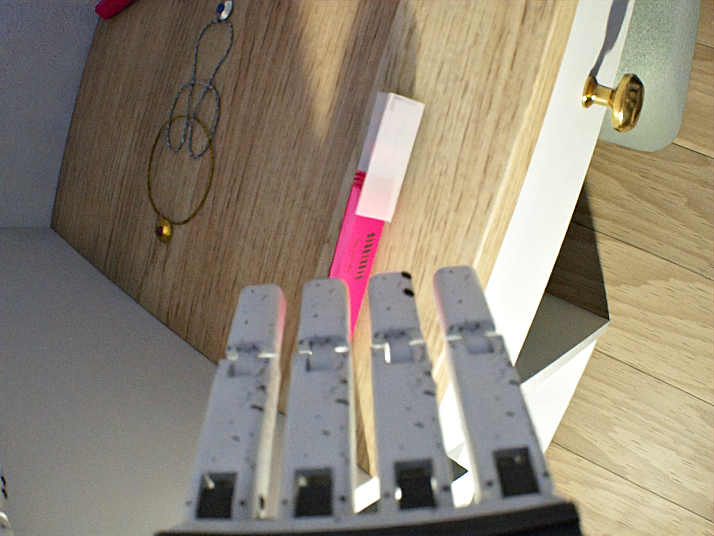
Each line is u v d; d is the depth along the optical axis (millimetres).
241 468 108
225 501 102
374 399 124
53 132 429
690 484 798
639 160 851
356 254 245
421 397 121
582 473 916
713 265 784
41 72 396
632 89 251
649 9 462
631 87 251
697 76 778
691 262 806
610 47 290
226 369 135
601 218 895
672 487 817
